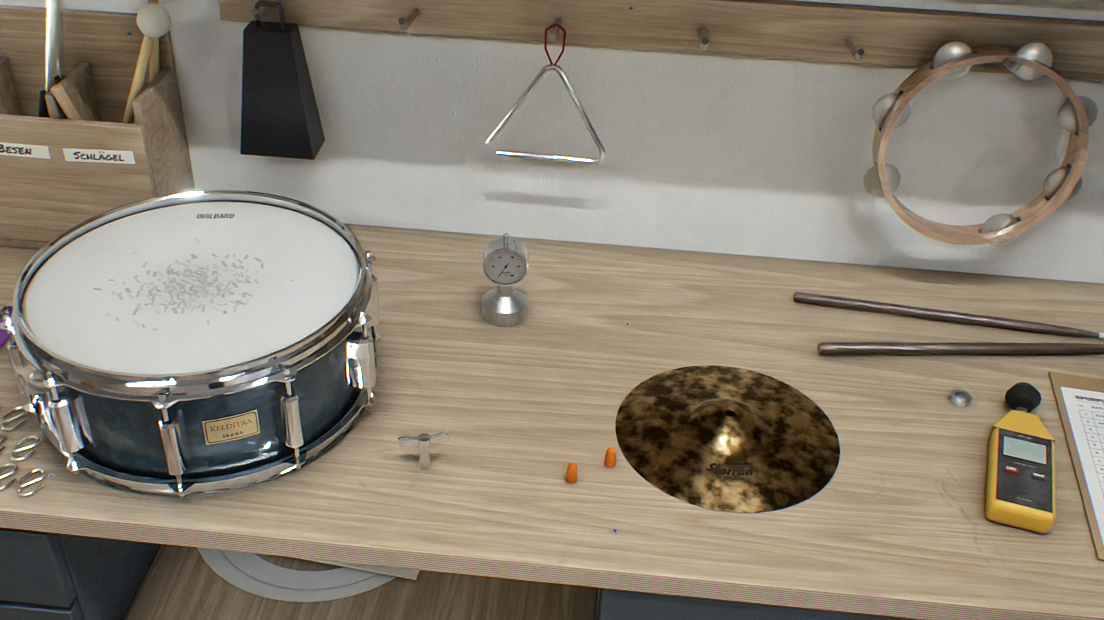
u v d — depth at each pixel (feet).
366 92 5.047
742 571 3.705
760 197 5.153
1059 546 3.842
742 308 4.952
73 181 4.929
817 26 4.602
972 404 4.456
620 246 5.343
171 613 4.636
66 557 4.053
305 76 4.834
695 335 4.776
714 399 4.312
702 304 4.968
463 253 5.248
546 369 4.552
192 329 3.856
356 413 4.160
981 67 4.631
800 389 4.499
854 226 5.190
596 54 4.839
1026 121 4.820
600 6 4.643
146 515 3.821
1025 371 4.644
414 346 4.649
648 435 4.204
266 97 4.807
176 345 3.780
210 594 4.724
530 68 4.905
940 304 5.028
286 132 4.882
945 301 5.049
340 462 4.067
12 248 5.158
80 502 3.860
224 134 5.240
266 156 5.285
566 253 5.277
